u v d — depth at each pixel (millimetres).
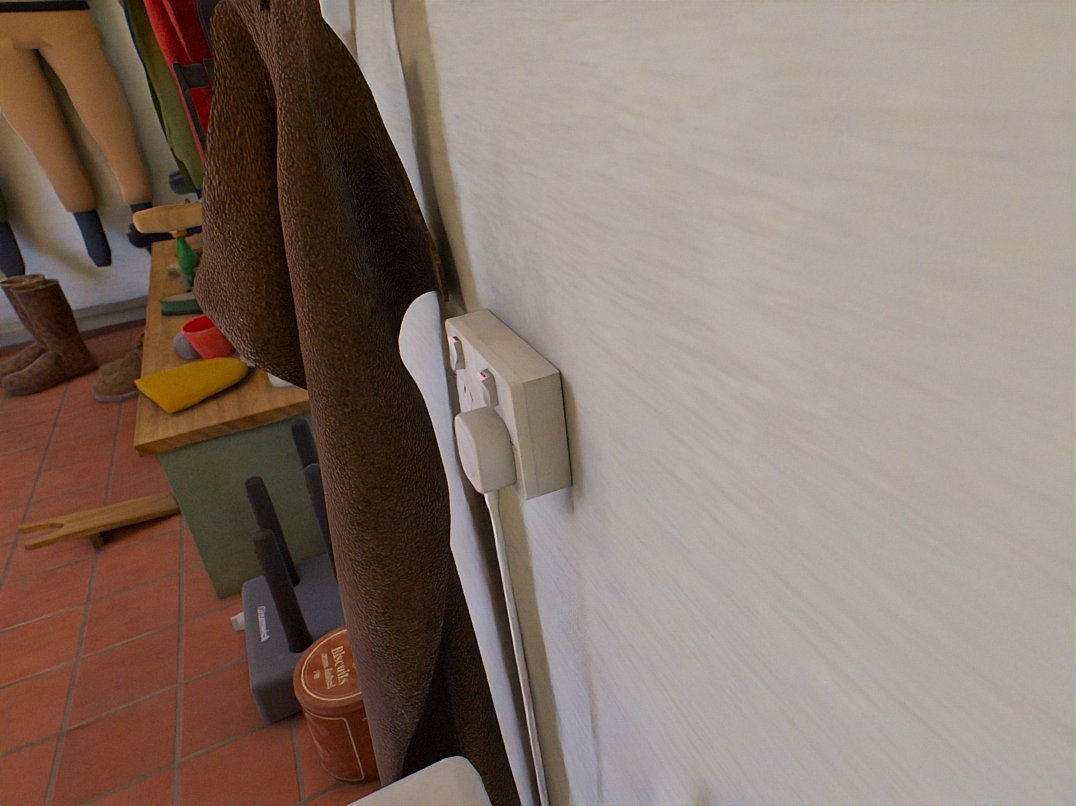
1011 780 190
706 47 213
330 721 1262
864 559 213
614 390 339
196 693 1567
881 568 207
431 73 460
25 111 3307
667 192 252
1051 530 158
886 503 198
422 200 575
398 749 675
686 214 245
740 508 266
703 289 248
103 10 3382
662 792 443
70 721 1551
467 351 449
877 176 171
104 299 3815
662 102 240
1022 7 136
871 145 170
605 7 257
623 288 302
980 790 200
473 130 418
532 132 343
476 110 404
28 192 3532
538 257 380
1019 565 167
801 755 279
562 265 354
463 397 497
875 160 170
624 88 259
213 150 514
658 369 294
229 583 1800
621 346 319
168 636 1723
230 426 1629
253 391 1738
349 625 634
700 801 390
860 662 229
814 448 218
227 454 1667
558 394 402
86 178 3514
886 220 172
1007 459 162
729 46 204
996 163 146
